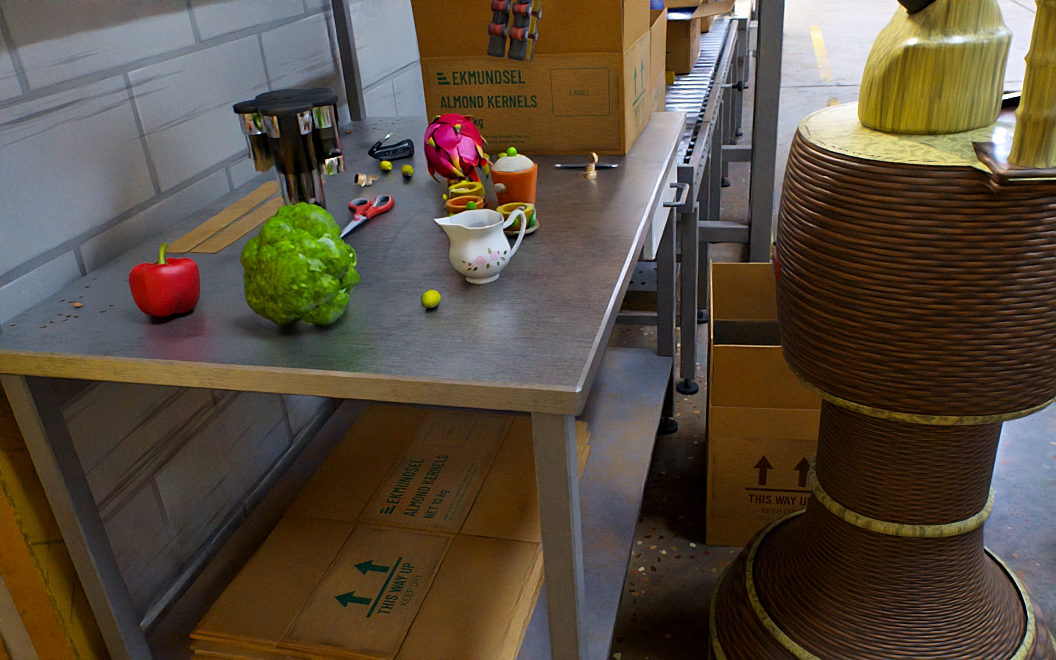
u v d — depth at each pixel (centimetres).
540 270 115.6
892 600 126.5
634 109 166.9
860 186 99.2
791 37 741.2
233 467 169.9
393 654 125.8
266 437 181.1
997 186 89.2
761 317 198.8
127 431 140.6
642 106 175.2
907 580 125.3
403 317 105.6
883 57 102.5
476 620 130.6
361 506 157.5
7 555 123.7
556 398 88.6
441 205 143.5
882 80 102.4
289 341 102.0
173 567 153.6
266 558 146.8
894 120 102.5
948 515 120.8
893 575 125.6
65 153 125.1
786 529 151.2
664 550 182.7
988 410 106.0
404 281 115.7
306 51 189.1
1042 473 196.0
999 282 96.9
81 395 130.7
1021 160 88.8
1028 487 192.1
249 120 112.7
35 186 120.3
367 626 131.1
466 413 183.4
